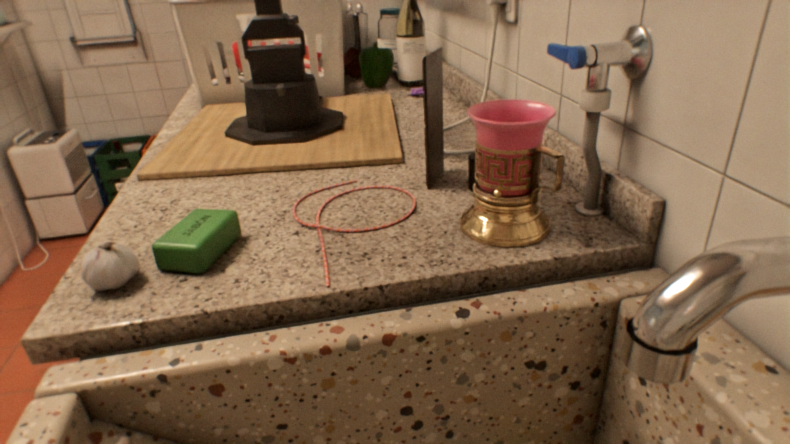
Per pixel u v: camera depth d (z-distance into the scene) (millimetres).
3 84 2466
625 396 517
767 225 418
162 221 656
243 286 517
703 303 175
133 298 508
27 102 2663
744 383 402
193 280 531
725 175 454
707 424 406
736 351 433
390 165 790
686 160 497
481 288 536
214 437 486
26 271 2333
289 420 495
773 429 363
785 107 388
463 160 794
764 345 436
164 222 653
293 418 495
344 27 1583
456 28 1119
